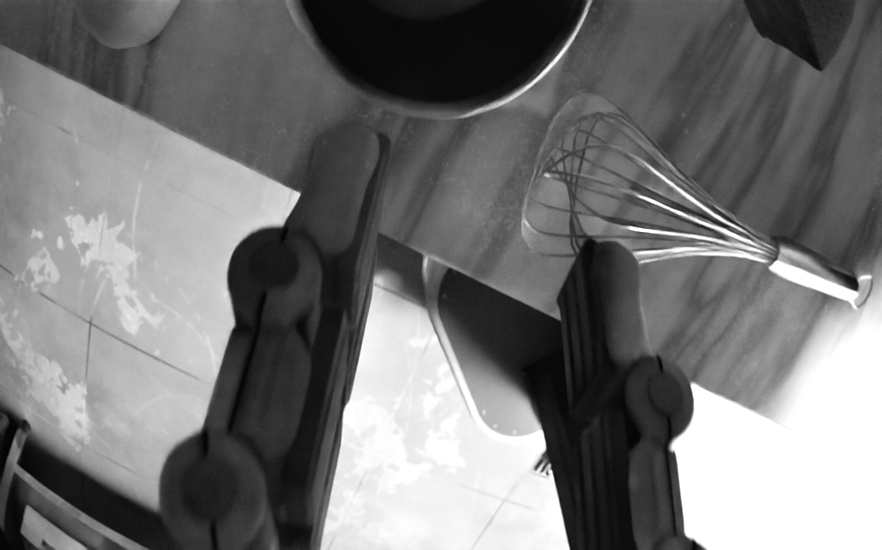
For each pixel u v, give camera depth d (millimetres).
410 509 1687
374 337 1430
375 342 1436
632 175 328
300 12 174
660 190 333
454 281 1072
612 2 288
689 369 390
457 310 1098
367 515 1688
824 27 225
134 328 1376
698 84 308
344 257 94
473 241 338
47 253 1271
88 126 1157
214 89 291
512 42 215
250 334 87
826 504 1952
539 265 347
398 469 1616
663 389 107
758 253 356
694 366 390
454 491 1667
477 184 324
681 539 93
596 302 115
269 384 81
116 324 1368
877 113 319
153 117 294
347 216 97
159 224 1269
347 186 100
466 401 1192
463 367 1152
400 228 332
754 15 278
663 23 293
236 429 78
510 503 1706
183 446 73
